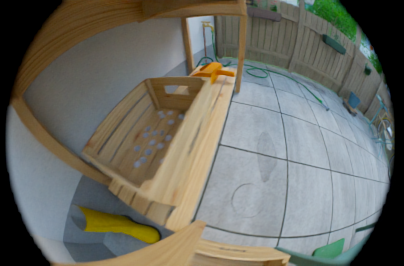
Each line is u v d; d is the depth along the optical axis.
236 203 0.483
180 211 0.300
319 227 0.282
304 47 0.914
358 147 0.450
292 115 0.785
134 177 0.360
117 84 0.396
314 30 0.564
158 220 0.283
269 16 0.738
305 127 0.700
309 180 0.471
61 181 0.195
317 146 0.587
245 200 0.486
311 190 0.433
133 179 0.355
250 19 0.980
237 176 0.563
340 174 0.411
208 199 0.510
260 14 0.769
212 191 0.531
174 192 0.254
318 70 1.023
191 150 0.323
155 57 0.553
